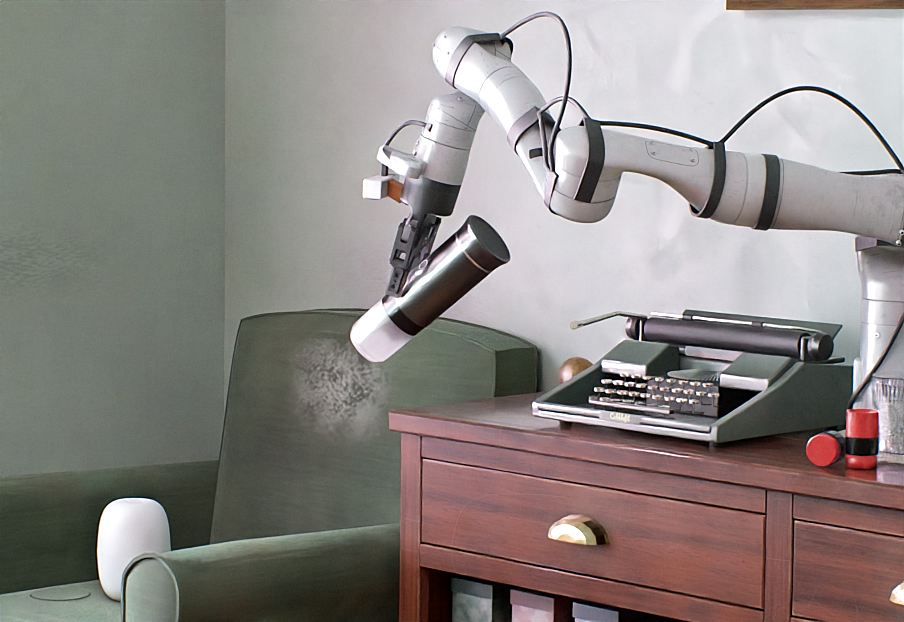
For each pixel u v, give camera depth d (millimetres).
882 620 3113
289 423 4238
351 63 4331
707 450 3322
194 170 4522
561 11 3998
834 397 3490
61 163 4324
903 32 3566
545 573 3491
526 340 4072
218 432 4605
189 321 4539
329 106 4374
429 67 4204
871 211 3319
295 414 4230
